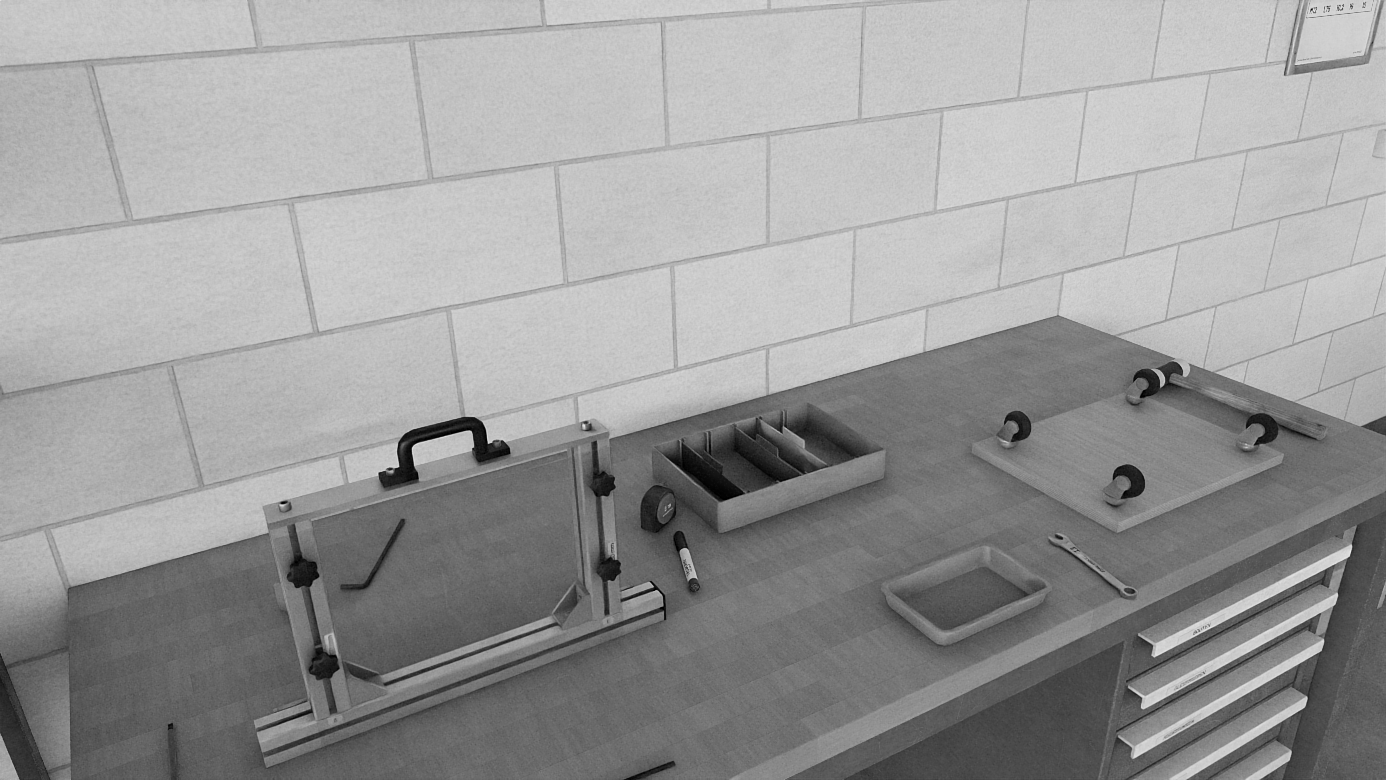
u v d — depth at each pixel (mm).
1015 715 1765
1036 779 1756
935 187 2001
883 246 1988
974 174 2041
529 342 1676
